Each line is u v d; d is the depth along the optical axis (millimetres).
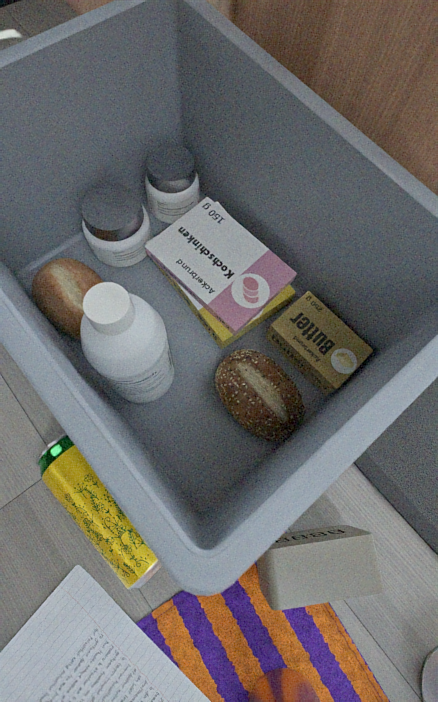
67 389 216
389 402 225
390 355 345
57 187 415
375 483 417
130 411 425
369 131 354
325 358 417
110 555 336
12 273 456
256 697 330
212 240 453
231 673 354
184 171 447
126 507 198
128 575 331
